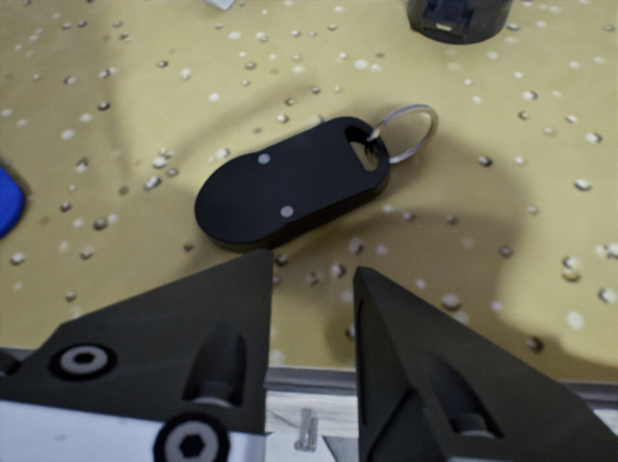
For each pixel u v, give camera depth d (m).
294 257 0.147
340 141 0.148
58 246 0.157
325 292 0.140
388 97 0.177
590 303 0.131
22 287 0.151
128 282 0.148
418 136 0.167
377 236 0.148
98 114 0.188
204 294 0.081
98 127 0.184
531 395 0.069
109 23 0.219
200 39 0.206
